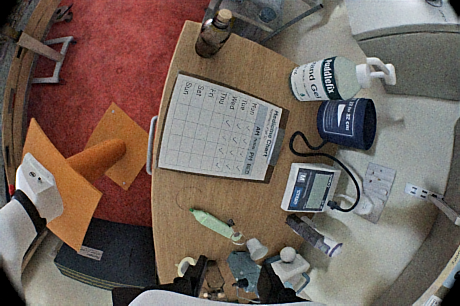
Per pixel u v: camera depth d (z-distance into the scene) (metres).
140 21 0.722
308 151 0.336
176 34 0.860
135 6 0.656
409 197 0.167
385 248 0.181
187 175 0.240
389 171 0.220
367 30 0.115
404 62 0.112
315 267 0.362
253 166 0.278
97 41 0.622
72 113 0.667
